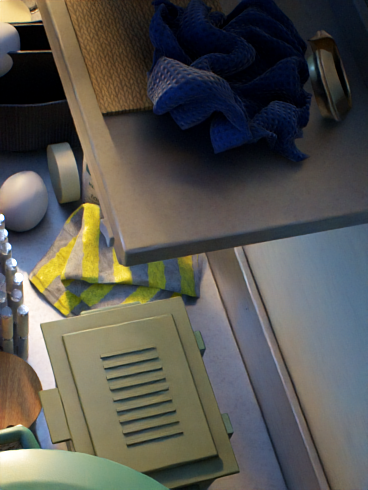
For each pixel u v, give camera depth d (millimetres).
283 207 731
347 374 981
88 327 1020
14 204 1205
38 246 1253
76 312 1219
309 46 798
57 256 1230
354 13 783
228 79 758
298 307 1066
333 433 1050
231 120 698
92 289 1218
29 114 1216
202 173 730
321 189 744
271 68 735
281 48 755
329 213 737
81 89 740
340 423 1026
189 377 1011
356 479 1018
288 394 1123
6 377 1084
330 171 753
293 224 729
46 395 982
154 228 704
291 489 1179
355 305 928
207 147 740
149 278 1225
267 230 725
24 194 1205
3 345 1117
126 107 736
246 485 1178
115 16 769
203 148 739
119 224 700
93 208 1221
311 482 1108
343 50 803
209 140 743
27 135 1254
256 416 1216
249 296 1170
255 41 756
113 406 984
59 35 757
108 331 1015
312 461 1096
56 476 779
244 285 1179
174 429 986
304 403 1113
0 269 1154
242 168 739
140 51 760
